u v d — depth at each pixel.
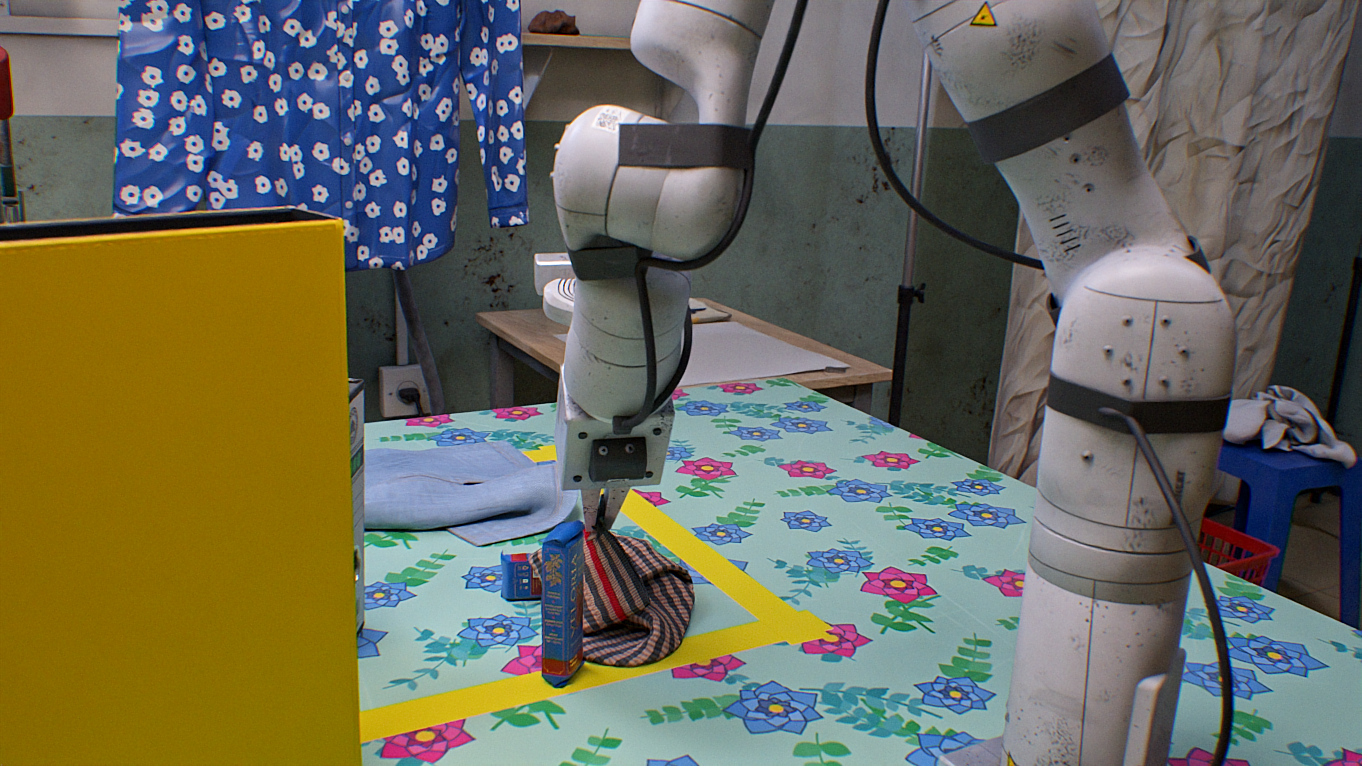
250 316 0.604
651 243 0.650
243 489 0.622
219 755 0.646
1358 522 2.703
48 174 1.806
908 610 0.990
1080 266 0.690
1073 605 0.666
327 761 0.697
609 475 0.809
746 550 1.097
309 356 0.632
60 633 0.570
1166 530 0.643
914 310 2.722
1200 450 0.627
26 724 0.568
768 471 1.312
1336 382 3.228
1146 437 0.612
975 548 1.126
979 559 1.101
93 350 0.553
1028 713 0.701
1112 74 0.640
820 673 0.881
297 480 0.643
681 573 1.004
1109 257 0.660
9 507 0.541
